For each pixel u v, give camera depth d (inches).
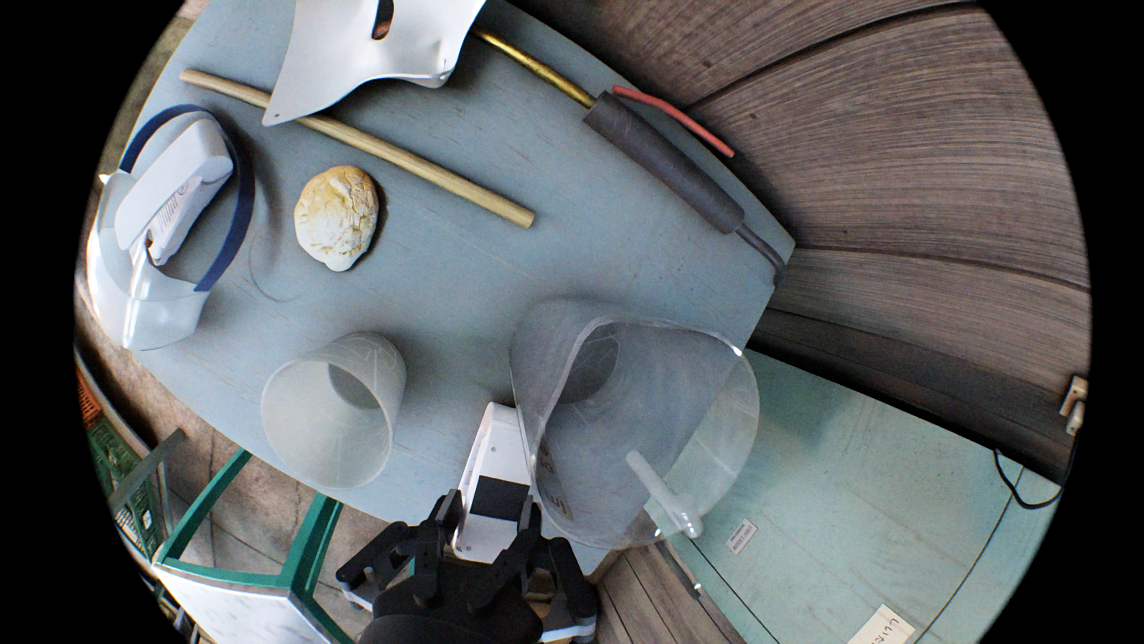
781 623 16.36
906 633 8.91
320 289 7.79
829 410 22.76
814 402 24.25
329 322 8.02
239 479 34.58
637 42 7.99
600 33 8.04
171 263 5.83
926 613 8.71
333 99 6.34
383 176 7.77
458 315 9.07
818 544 18.00
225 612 6.80
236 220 5.75
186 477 30.57
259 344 7.41
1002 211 4.13
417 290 8.62
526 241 9.23
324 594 41.64
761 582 19.68
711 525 26.34
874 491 16.68
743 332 12.09
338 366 8.29
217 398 7.07
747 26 5.62
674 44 7.40
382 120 7.42
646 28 7.29
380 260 8.18
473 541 7.79
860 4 3.34
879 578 13.00
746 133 9.20
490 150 8.46
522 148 8.69
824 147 7.59
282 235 7.16
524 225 8.79
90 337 17.73
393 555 6.69
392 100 7.38
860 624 11.98
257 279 7.11
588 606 5.21
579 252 9.72
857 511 16.99
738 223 9.91
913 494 14.18
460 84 7.82
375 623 3.64
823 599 15.21
